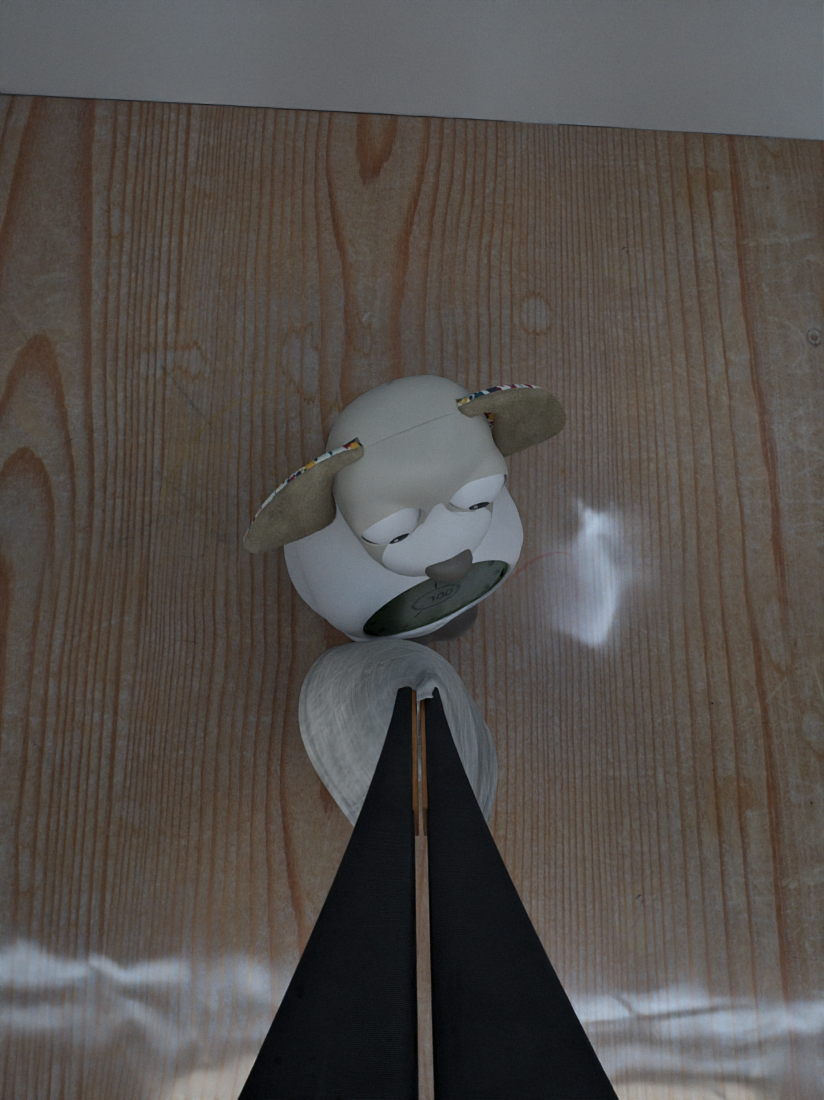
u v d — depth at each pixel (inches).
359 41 20.18
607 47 20.04
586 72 20.77
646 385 20.70
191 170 21.80
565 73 20.83
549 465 20.14
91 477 19.76
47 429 20.01
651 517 19.90
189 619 19.03
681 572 19.60
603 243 21.61
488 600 19.32
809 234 21.85
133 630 18.93
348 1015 6.61
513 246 21.52
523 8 19.14
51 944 17.35
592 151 22.26
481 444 12.19
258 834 17.97
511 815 18.21
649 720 18.77
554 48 20.14
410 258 21.36
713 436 20.43
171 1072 16.85
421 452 11.87
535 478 20.05
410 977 6.90
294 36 20.12
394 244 21.44
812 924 17.84
